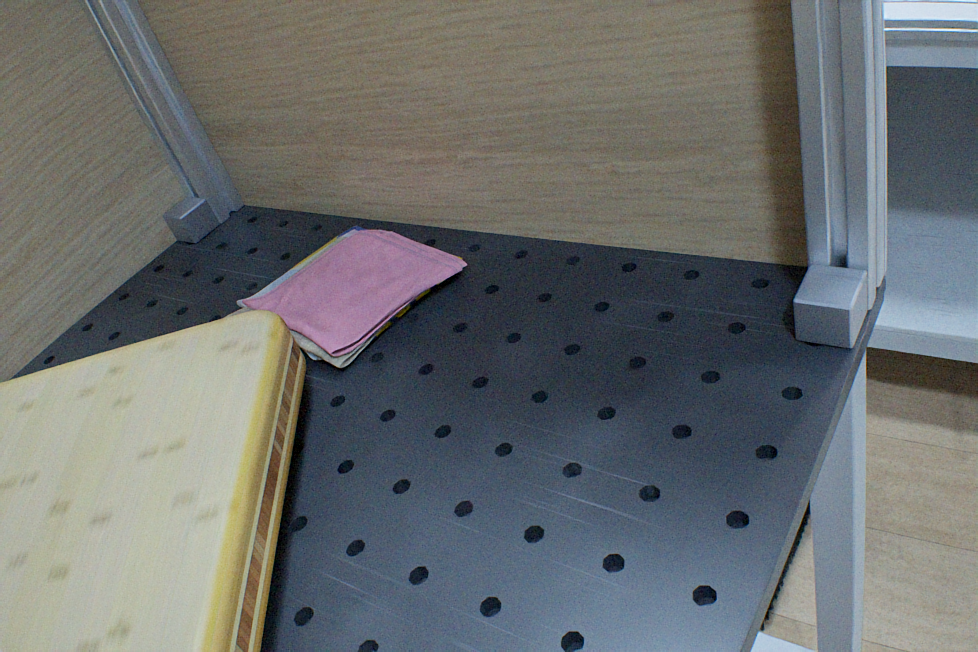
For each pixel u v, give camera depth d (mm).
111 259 883
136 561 458
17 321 808
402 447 575
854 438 626
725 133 567
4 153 772
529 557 475
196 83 861
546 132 650
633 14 545
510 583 466
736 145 569
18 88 773
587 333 614
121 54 828
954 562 1173
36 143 797
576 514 490
